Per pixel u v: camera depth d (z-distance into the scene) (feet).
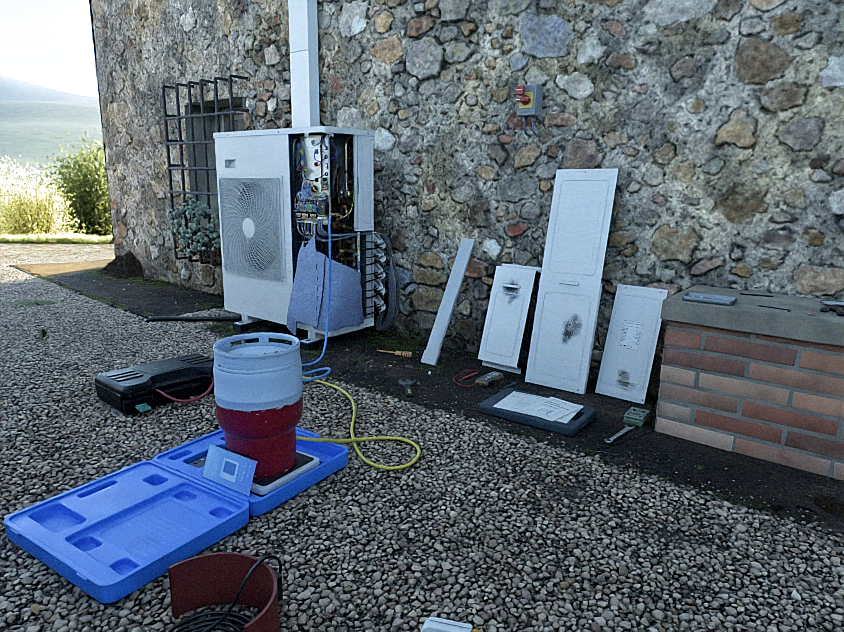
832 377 5.983
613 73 8.146
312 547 4.817
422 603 4.260
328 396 8.168
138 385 7.446
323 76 11.591
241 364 5.204
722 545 4.987
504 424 7.336
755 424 6.497
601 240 8.353
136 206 17.103
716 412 6.738
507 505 5.550
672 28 7.579
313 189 10.064
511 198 9.439
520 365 9.724
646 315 8.253
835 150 6.772
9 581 4.359
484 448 6.724
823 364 6.002
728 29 7.224
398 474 6.038
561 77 8.576
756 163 7.236
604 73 8.221
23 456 6.329
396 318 11.445
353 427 7.170
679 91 7.672
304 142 10.042
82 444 6.638
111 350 10.158
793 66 6.875
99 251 23.184
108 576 4.203
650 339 8.175
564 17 8.456
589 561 4.736
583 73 8.403
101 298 14.432
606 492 5.828
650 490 5.812
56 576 4.427
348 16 10.962
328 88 11.547
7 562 4.569
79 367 9.286
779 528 5.235
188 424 7.196
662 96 7.794
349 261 10.871
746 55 7.120
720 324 6.479
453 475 6.063
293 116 11.831
